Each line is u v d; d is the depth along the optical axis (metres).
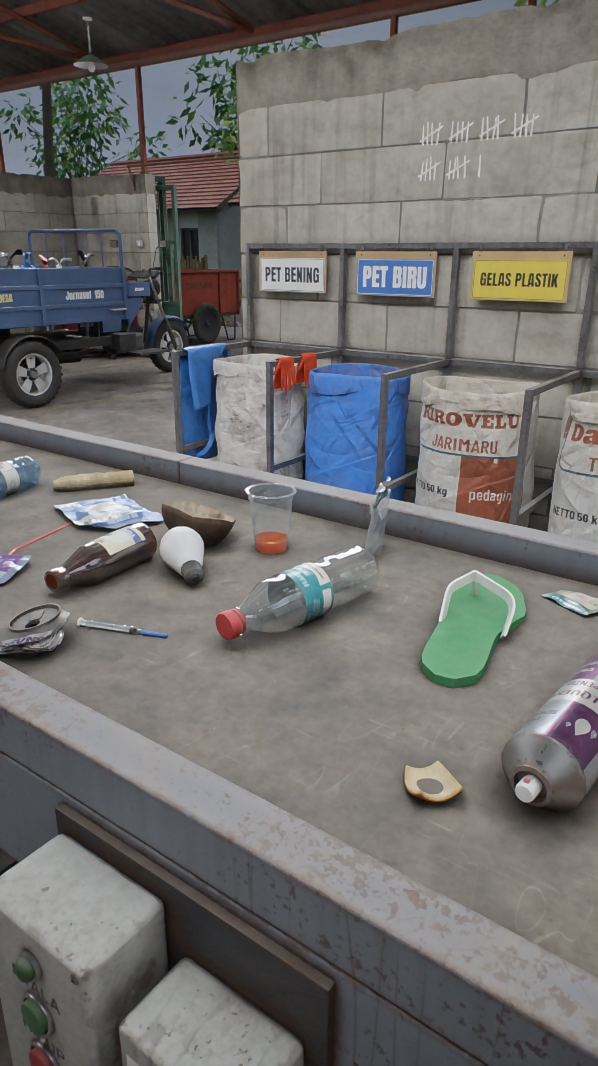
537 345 3.014
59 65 8.884
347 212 3.340
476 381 3.037
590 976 0.394
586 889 0.499
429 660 0.757
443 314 3.210
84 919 0.519
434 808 0.569
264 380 3.301
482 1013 0.393
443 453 2.835
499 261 2.949
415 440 3.469
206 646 0.801
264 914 0.485
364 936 0.432
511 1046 0.387
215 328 10.545
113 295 6.406
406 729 0.663
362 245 3.286
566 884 0.502
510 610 0.826
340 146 3.268
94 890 0.542
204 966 0.533
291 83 3.321
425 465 2.906
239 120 3.535
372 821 0.556
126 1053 0.494
